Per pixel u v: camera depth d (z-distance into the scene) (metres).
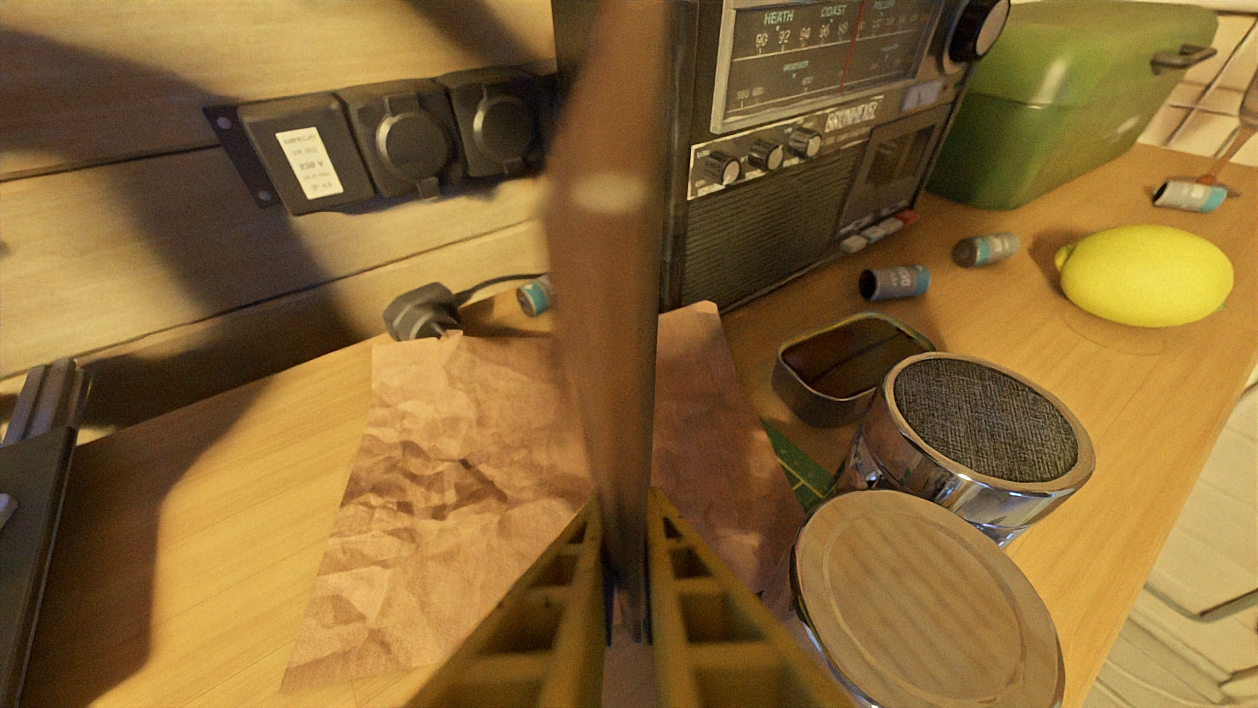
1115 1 0.580
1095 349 0.342
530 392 0.308
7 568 0.198
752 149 0.277
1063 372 0.324
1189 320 0.327
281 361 0.404
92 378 0.332
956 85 0.385
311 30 0.302
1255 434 0.766
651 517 0.093
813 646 0.115
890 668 0.111
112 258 0.304
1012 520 0.154
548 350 0.329
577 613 0.058
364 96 0.305
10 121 0.251
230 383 0.389
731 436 0.276
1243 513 0.817
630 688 0.188
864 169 0.370
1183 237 0.319
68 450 0.247
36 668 0.193
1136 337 0.352
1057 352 0.340
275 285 0.369
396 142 0.320
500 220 0.455
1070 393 0.309
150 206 0.302
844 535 0.135
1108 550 0.230
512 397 0.304
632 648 0.199
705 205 0.280
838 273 0.420
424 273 0.438
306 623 0.204
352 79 0.328
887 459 0.172
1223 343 0.347
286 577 0.221
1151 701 0.917
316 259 0.377
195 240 0.325
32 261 0.284
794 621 0.123
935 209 0.518
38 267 0.287
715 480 0.254
